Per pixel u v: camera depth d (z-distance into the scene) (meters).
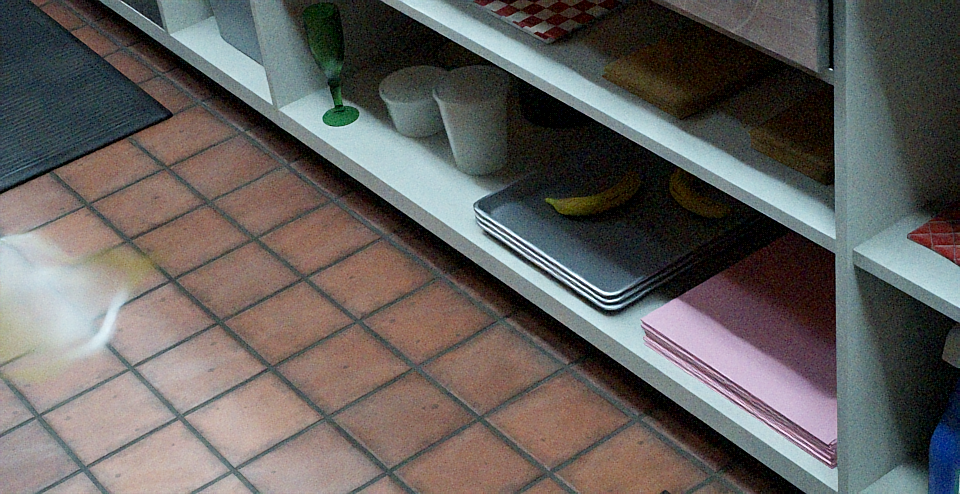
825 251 2.477
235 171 3.171
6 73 3.570
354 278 2.858
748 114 2.173
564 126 2.896
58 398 2.700
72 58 3.587
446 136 2.929
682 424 2.474
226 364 2.716
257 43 3.167
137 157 3.254
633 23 2.397
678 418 2.486
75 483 2.534
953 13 1.860
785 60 1.865
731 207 2.618
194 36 3.335
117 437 2.606
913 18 1.823
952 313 1.834
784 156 2.068
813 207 1.997
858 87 1.815
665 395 2.506
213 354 2.741
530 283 2.574
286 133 3.239
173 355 2.751
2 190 3.213
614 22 2.406
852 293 1.960
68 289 2.933
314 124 3.014
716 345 2.339
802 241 2.503
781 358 2.301
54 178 3.232
